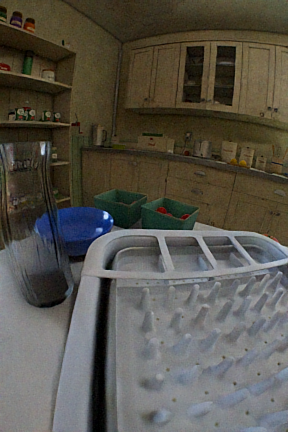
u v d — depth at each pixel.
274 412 0.059
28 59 0.830
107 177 1.813
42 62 1.053
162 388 0.088
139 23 1.318
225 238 0.262
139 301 0.172
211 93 1.320
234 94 1.230
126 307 0.163
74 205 2.017
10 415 0.063
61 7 0.885
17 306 0.175
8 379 0.091
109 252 0.220
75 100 1.557
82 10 1.039
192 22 1.202
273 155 1.376
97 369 0.098
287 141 1.356
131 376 0.098
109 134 2.227
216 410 0.070
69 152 1.408
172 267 0.187
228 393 0.080
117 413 0.064
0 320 0.147
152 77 1.507
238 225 1.329
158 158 1.484
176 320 0.133
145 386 0.090
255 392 0.074
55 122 1.236
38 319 0.167
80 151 1.870
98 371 0.096
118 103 2.112
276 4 0.636
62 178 1.546
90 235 0.357
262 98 1.132
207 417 0.066
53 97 1.312
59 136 1.409
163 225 0.368
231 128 1.602
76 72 1.415
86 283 0.147
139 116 2.042
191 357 0.114
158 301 0.174
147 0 0.939
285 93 1.014
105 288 0.179
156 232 0.250
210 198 1.375
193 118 1.755
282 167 1.448
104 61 1.663
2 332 0.135
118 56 1.817
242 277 0.196
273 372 0.089
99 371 0.096
